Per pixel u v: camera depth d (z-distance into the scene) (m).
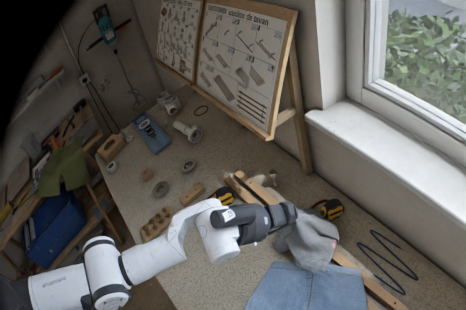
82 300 0.447
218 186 1.083
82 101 1.383
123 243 1.852
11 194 1.065
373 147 0.766
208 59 0.854
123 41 1.433
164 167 1.137
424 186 0.711
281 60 0.674
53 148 1.179
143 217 1.023
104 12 1.163
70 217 1.471
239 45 0.740
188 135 1.154
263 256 0.954
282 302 0.884
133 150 1.199
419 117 0.742
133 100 1.803
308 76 0.769
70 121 1.343
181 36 0.910
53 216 1.539
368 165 0.867
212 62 0.846
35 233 1.438
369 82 0.781
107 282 0.468
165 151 1.182
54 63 1.081
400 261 0.947
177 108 1.295
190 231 0.995
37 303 0.368
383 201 0.937
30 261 1.449
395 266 0.938
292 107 0.849
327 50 0.691
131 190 1.086
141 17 1.344
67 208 1.418
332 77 0.771
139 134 1.251
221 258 0.612
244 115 0.843
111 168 1.122
